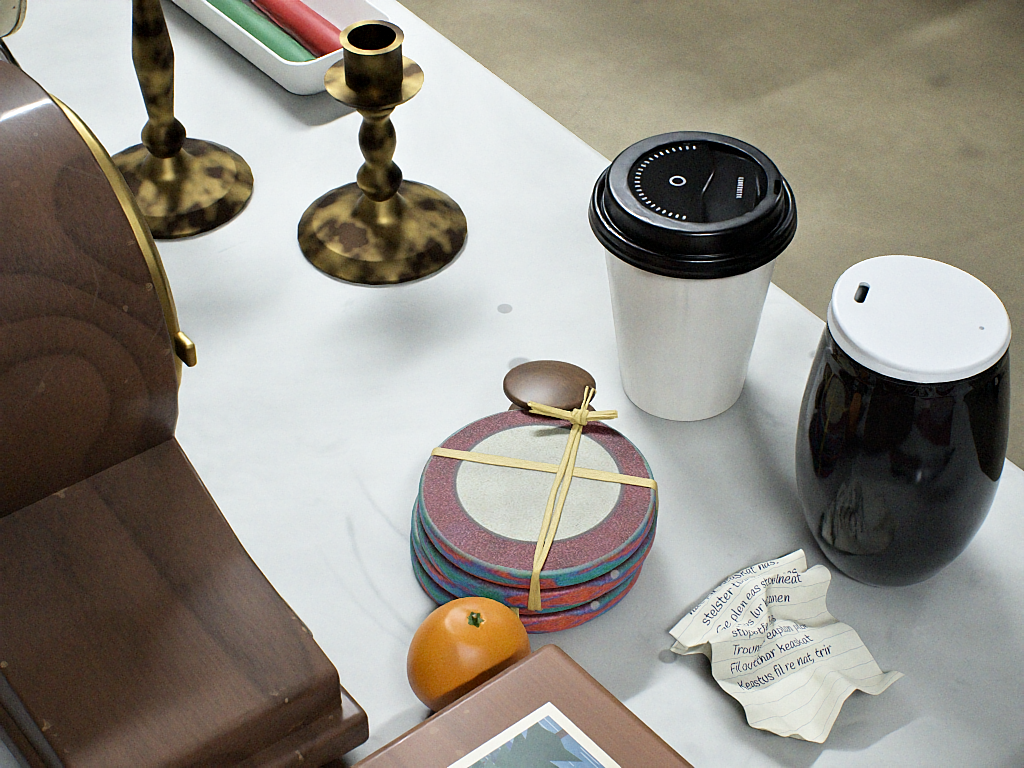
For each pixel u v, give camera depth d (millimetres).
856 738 890
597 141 2490
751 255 955
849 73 2593
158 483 890
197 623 861
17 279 820
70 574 863
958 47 2634
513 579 902
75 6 1316
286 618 866
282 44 1241
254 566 881
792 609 932
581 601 913
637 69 2601
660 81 2582
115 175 860
